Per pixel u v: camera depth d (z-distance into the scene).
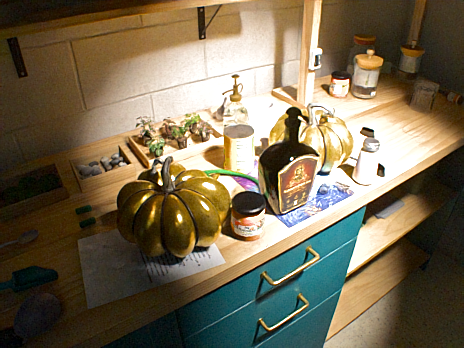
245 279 0.705
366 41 1.265
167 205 0.591
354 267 1.127
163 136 1.023
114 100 1.007
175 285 0.597
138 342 0.605
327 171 0.838
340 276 0.999
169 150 0.957
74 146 1.004
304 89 1.122
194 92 1.150
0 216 0.719
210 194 0.635
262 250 0.663
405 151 0.951
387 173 0.863
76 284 0.596
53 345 0.499
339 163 0.855
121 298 0.573
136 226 0.581
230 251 0.661
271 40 1.220
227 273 0.635
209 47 1.098
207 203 0.603
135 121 1.080
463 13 1.368
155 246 0.591
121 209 0.605
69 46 0.863
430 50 1.555
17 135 0.893
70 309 0.553
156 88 1.066
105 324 0.532
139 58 0.987
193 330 0.692
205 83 1.157
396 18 1.555
